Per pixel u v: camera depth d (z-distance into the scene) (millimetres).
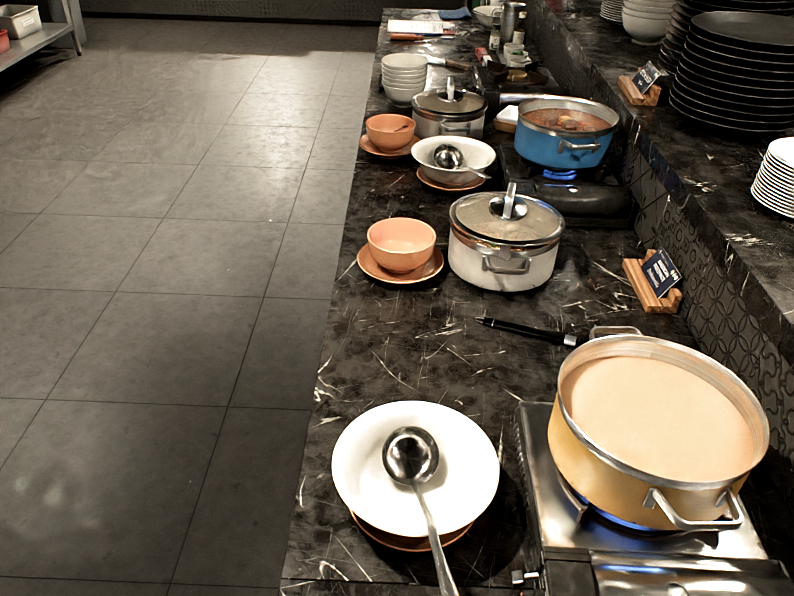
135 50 5204
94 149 3616
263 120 4033
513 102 2004
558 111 1607
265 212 3074
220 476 1822
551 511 779
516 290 1237
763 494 883
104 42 5371
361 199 1557
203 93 4411
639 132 1404
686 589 677
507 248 1177
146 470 1833
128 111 4103
